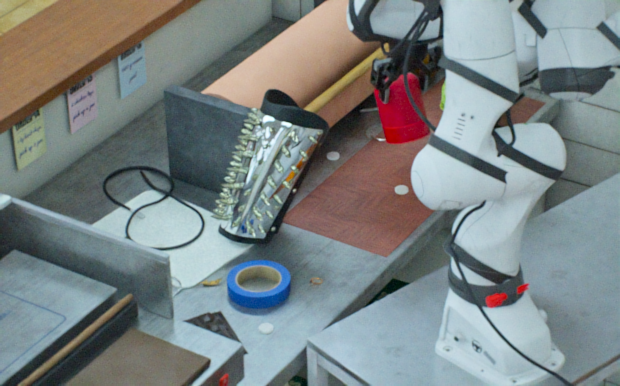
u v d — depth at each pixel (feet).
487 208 9.292
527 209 9.167
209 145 10.978
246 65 11.264
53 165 11.340
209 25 12.457
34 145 11.064
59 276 9.659
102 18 11.289
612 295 10.021
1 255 9.983
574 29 9.261
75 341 9.192
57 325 9.284
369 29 10.158
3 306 9.435
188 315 10.078
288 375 9.728
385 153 11.526
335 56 11.592
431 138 9.000
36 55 10.882
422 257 12.812
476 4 8.688
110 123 11.754
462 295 9.412
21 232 9.927
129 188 11.225
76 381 9.085
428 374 9.448
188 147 11.089
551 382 9.374
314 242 10.678
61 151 11.372
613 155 12.125
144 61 11.841
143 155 11.561
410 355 9.589
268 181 10.403
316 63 11.449
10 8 19.942
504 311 9.367
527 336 9.351
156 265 9.429
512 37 8.816
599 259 10.322
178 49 12.204
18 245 9.998
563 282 10.135
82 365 9.259
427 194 8.955
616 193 10.916
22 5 20.000
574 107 12.111
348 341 9.703
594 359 9.533
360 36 10.215
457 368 9.487
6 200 9.774
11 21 19.670
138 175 11.354
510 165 8.991
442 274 10.221
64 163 11.437
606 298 9.998
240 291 10.126
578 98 9.364
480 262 9.255
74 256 9.771
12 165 10.973
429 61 11.091
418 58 10.898
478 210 9.319
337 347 9.659
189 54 12.341
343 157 11.498
